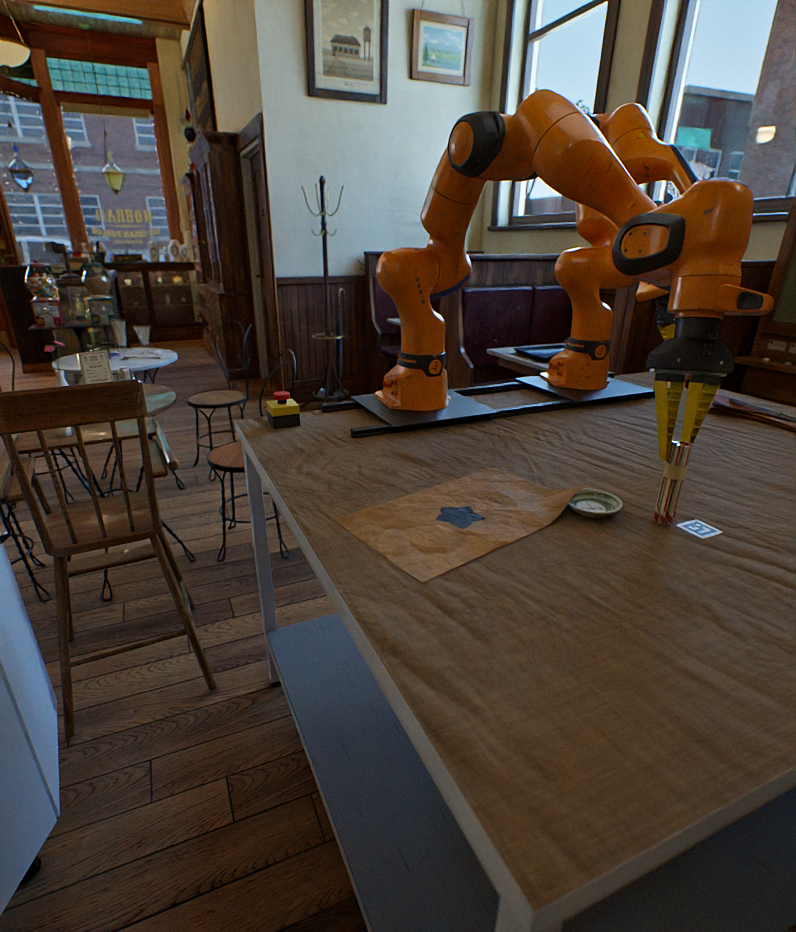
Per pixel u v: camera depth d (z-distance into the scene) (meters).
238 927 1.114
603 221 1.453
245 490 3.086
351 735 1.279
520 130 0.925
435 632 0.633
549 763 0.473
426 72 4.132
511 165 1.004
